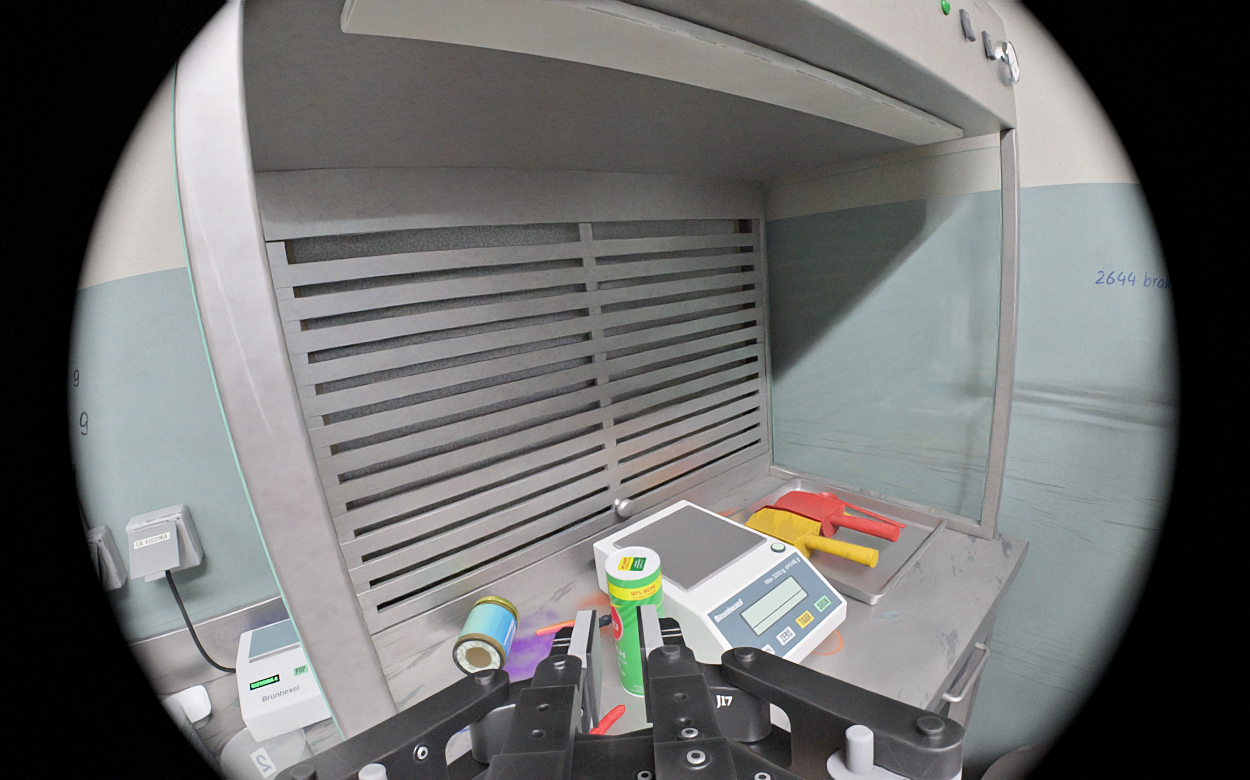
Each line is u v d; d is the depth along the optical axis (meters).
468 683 0.114
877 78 0.439
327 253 0.594
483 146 0.562
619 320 0.837
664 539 0.745
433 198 0.626
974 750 0.947
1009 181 0.651
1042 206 0.689
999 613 0.873
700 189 0.914
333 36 0.265
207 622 0.619
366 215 0.579
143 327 0.553
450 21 0.257
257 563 0.673
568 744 0.081
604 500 0.868
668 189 0.866
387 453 0.633
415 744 0.091
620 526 0.900
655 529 0.777
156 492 0.581
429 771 0.092
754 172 0.917
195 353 0.598
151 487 0.577
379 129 0.448
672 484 0.970
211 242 0.134
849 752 0.080
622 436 0.875
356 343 0.593
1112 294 0.635
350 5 0.221
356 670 0.177
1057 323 0.712
